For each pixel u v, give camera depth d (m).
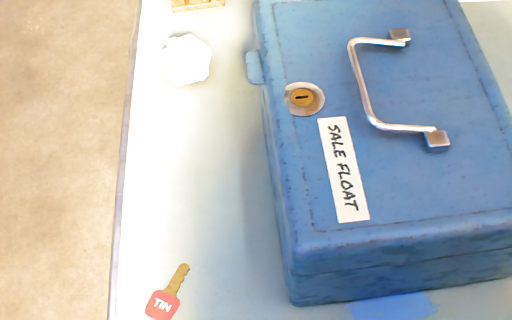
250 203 0.502
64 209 1.394
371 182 0.406
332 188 0.403
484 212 0.388
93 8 1.808
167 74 0.565
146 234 0.487
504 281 0.452
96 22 1.769
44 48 1.714
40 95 1.606
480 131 0.428
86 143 1.505
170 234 0.487
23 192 1.424
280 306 0.449
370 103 0.424
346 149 0.422
